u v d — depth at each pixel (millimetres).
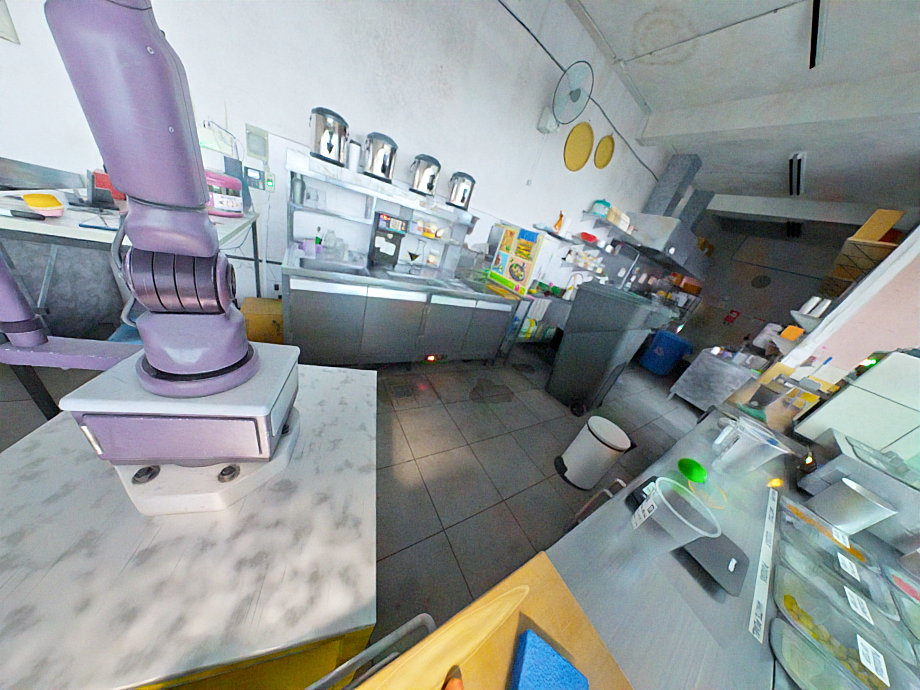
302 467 424
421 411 1750
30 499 280
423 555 989
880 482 602
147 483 300
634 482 548
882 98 1560
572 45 2028
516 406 2146
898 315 2460
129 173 189
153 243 228
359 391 638
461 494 1280
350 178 1574
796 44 1565
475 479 1386
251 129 1428
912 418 765
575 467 1516
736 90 2059
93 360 299
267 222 1713
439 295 1841
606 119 2582
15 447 317
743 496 614
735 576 389
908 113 1490
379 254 1920
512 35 1796
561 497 1437
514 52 1863
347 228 1991
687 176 3294
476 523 1167
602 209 2979
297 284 1349
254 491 368
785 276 4811
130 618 233
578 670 225
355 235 2048
